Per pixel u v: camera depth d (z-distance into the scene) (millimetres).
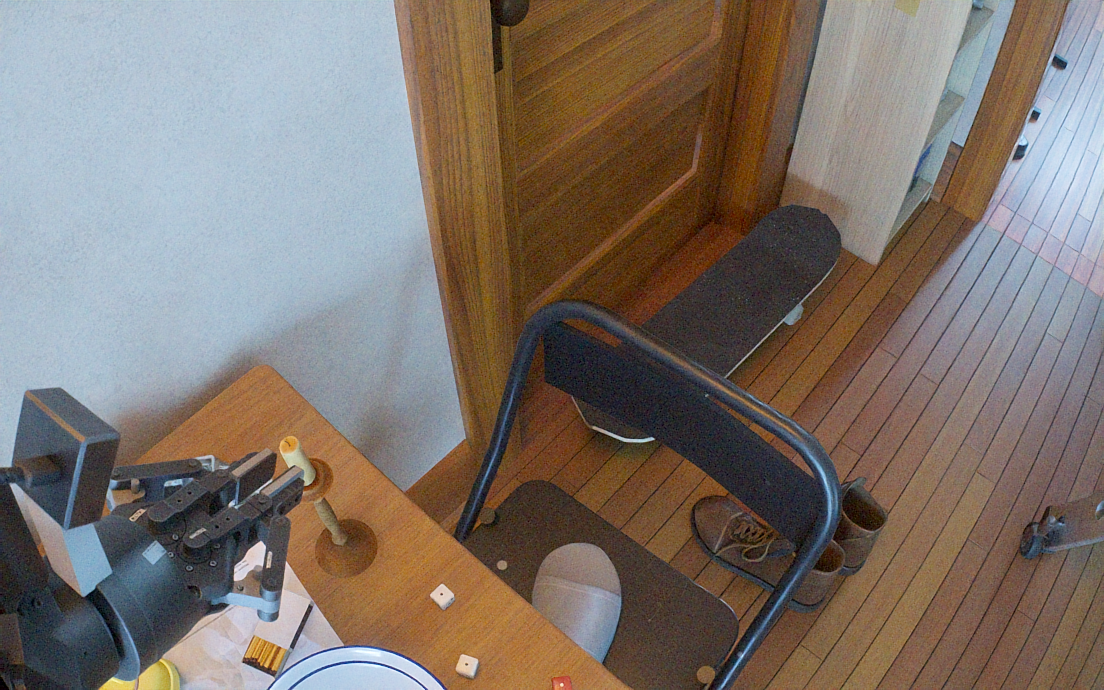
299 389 991
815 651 1357
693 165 1795
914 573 1447
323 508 639
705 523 1472
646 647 934
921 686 1301
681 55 1484
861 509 1409
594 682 641
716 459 869
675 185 1770
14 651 226
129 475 410
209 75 655
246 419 799
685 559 1478
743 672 1337
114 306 698
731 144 1833
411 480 1353
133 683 563
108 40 554
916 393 1715
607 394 923
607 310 834
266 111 728
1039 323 1846
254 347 887
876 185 1806
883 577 1445
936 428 1657
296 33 705
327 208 865
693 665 919
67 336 667
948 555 1468
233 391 821
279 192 797
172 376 805
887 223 1848
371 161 880
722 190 1945
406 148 914
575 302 850
